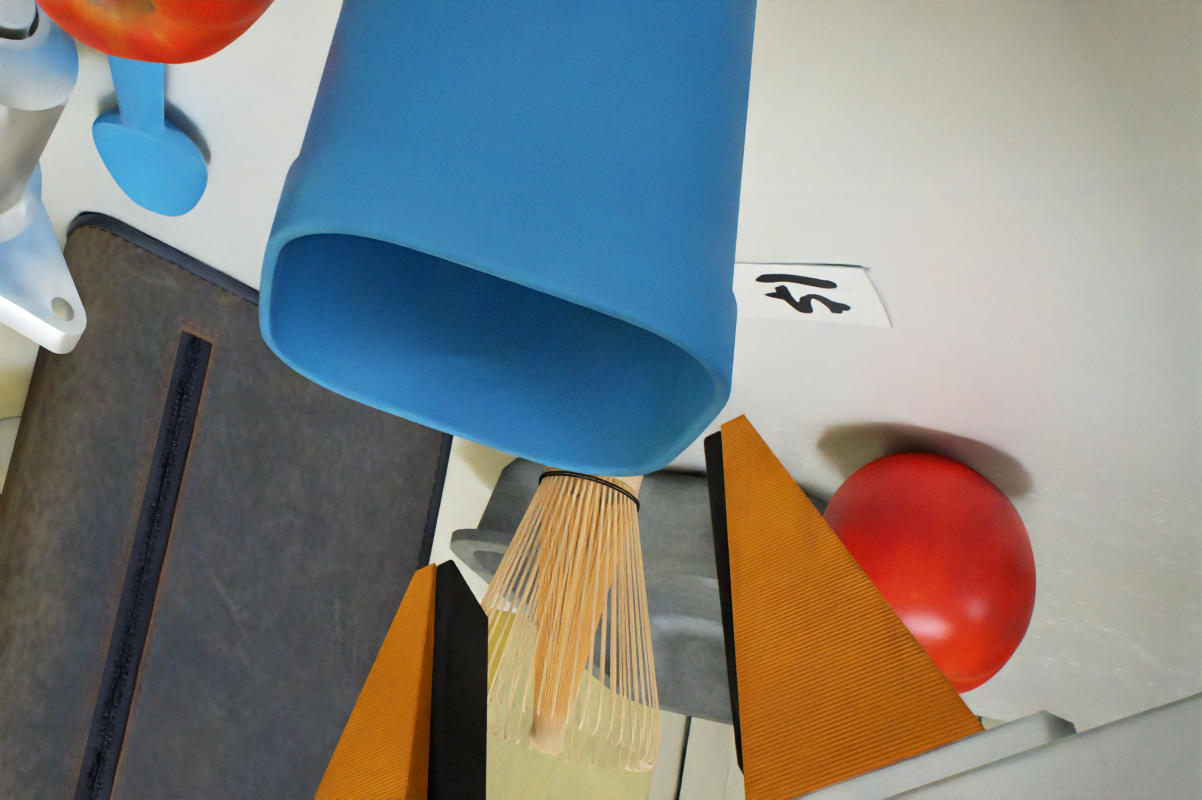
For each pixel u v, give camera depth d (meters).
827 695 0.127
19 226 0.409
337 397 0.577
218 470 0.555
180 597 0.545
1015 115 0.348
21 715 0.520
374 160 0.205
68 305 0.406
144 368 0.547
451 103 0.207
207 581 0.550
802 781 0.123
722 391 0.213
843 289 0.437
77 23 0.290
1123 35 0.316
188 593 0.547
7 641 0.520
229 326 0.562
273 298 0.236
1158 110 0.333
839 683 0.127
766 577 0.139
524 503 0.625
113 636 0.536
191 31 0.286
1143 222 0.370
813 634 0.132
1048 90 0.337
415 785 0.150
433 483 0.591
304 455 0.570
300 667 0.562
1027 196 0.374
